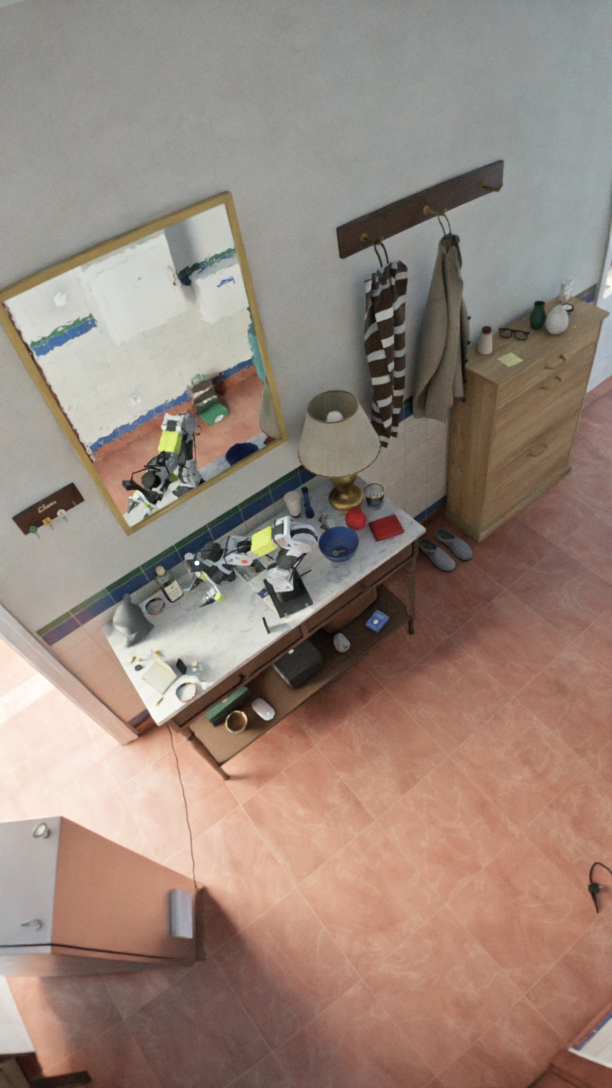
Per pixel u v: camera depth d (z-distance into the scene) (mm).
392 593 2706
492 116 1803
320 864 2169
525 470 2919
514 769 2297
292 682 2413
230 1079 1730
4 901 1178
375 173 1676
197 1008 1890
